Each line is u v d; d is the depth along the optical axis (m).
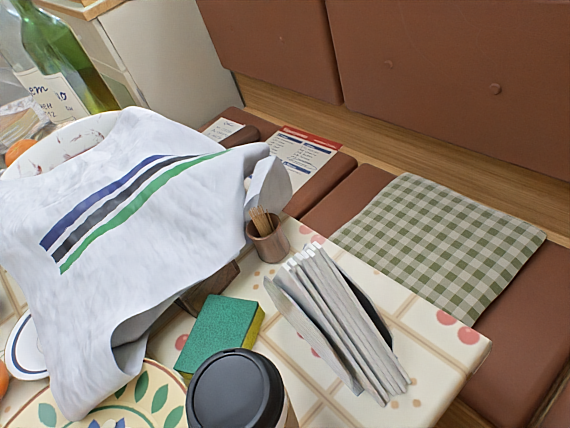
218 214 0.447
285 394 0.281
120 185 0.489
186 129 0.613
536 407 0.579
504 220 0.744
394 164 1.013
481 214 0.763
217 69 1.334
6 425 0.386
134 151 0.528
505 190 0.809
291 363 0.380
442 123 0.764
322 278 0.314
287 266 0.309
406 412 0.328
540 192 0.752
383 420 0.329
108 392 0.368
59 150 0.642
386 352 0.334
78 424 0.385
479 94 0.667
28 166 0.616
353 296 0.322
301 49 0.925
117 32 1.095
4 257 0.485
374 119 0.959
